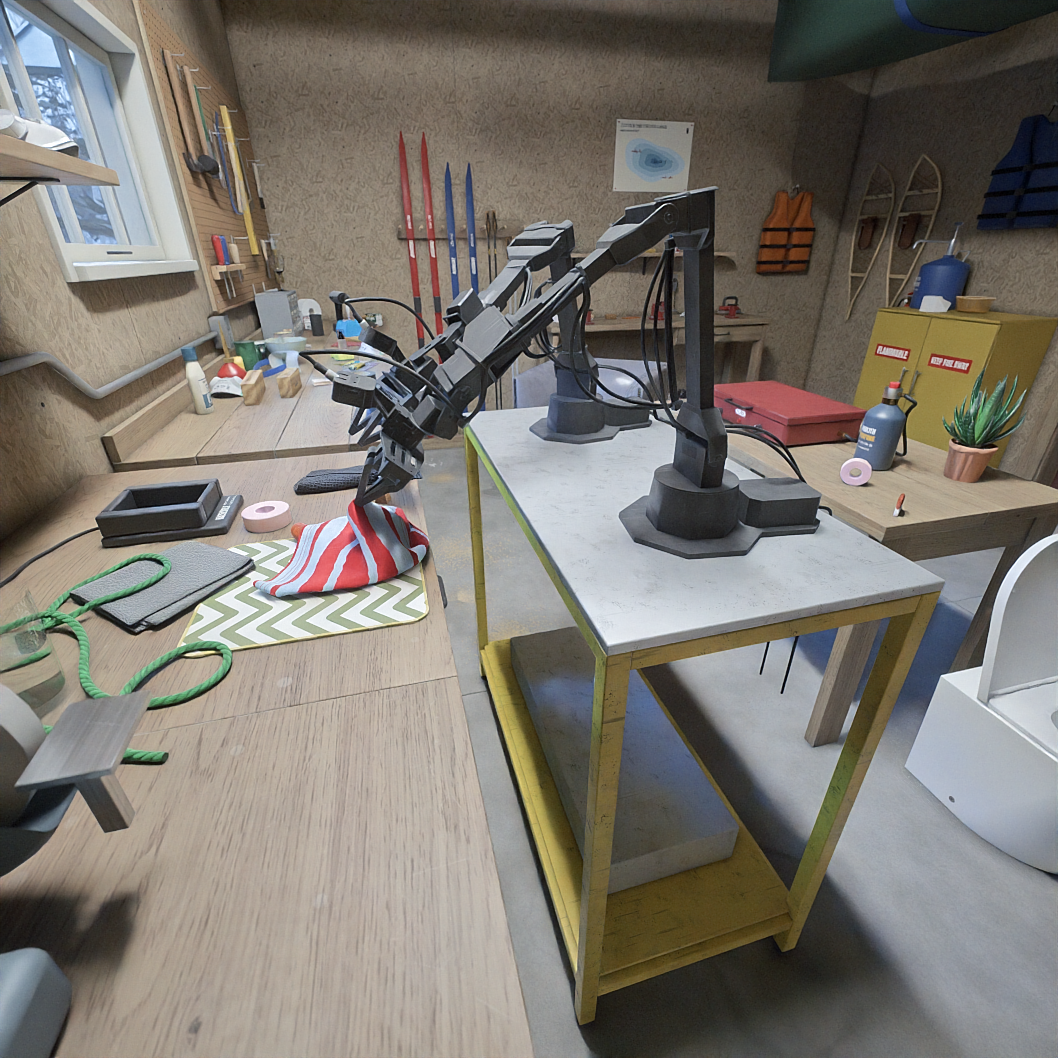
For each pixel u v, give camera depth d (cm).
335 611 64.8
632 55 339.9
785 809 141.0
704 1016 103.1
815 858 96.8
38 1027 28.1
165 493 88.5
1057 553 122.2
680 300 418.0
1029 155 293.9
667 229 59.5
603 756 67.2
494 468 109.9
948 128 337.9
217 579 69.1
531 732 145.4
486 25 315.5
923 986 107.0
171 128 176.9
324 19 297.0
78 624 60.9
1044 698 127.1
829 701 150.0
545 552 79.4
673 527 79.1
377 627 62.1
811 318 453.2
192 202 188.0
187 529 81.8
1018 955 111.5
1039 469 312.7
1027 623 125.6
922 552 132.4
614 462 109.7
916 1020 102.3
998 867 127.4
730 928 103.0
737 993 106.3
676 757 125.7
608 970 97.2
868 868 127.5
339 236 343.5
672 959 99.9
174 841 39.9
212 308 203.4
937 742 140.5
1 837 31.3
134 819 41.5
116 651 59.1
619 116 352.9
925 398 330.3
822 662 191.0
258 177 304.1
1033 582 122.6
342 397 63.8
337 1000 31.3
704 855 111.7
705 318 68.0
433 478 349.5
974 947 112.9
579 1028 101.7
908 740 160.4
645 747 128.3
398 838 39.9
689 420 76.3
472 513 155.0
